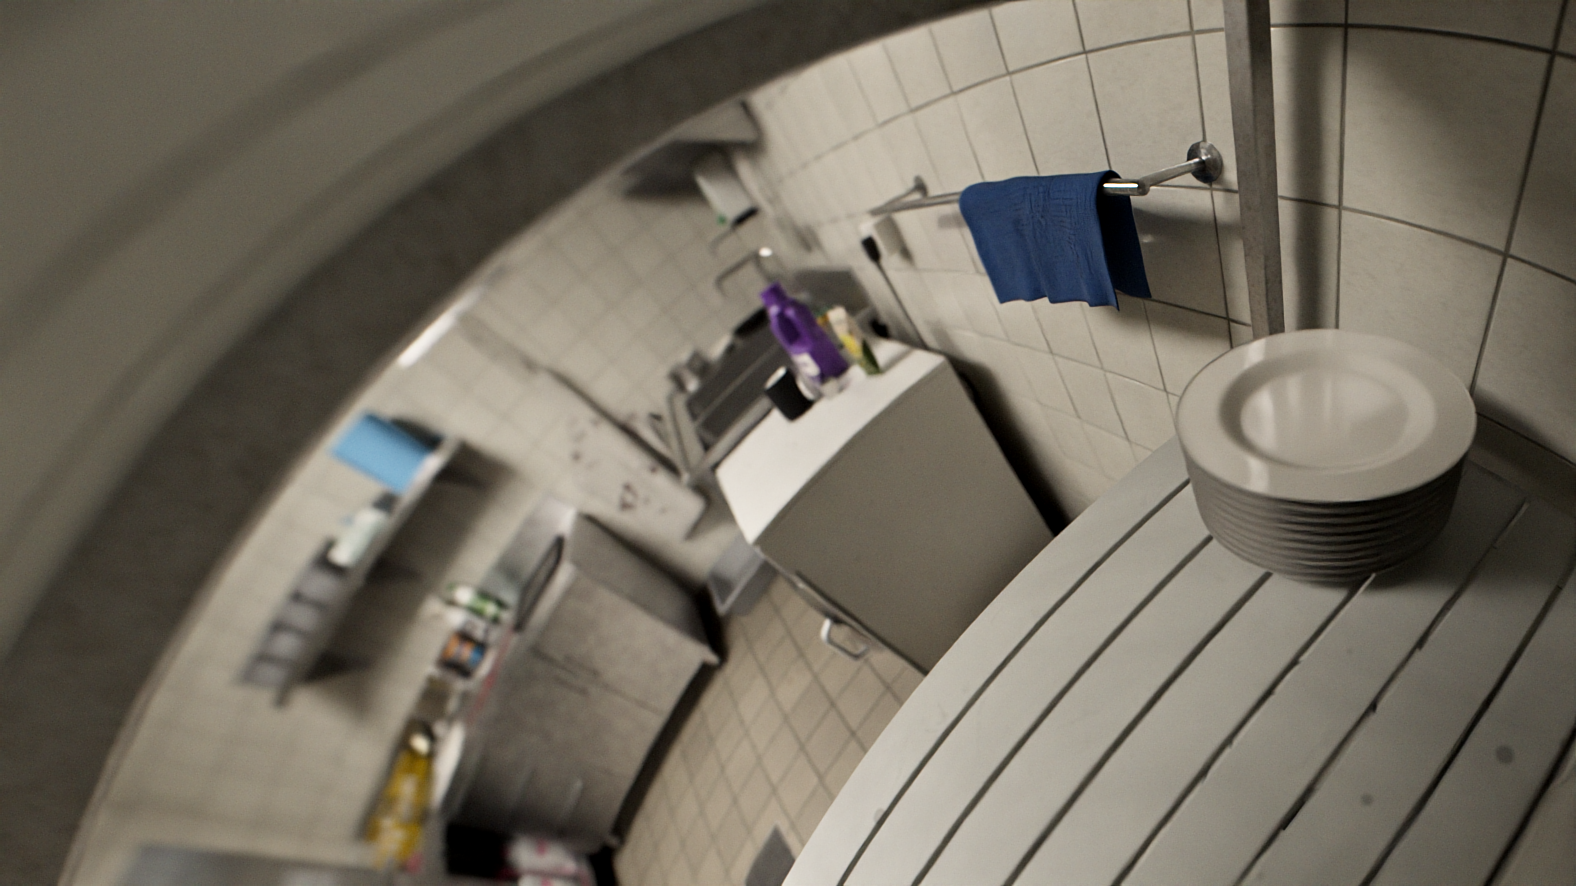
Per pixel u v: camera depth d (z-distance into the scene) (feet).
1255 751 1.109
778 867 4.048
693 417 2.809
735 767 4.378
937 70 0.740
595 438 2.268
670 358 2.726
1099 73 0.752
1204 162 0.980
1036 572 1.255
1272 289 1.227
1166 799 1.074
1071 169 1.135
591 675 2.813
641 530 3.555
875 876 0.996
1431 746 1.120
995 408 3.268
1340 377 1.118
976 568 3.828
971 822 1.046
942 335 2.656
